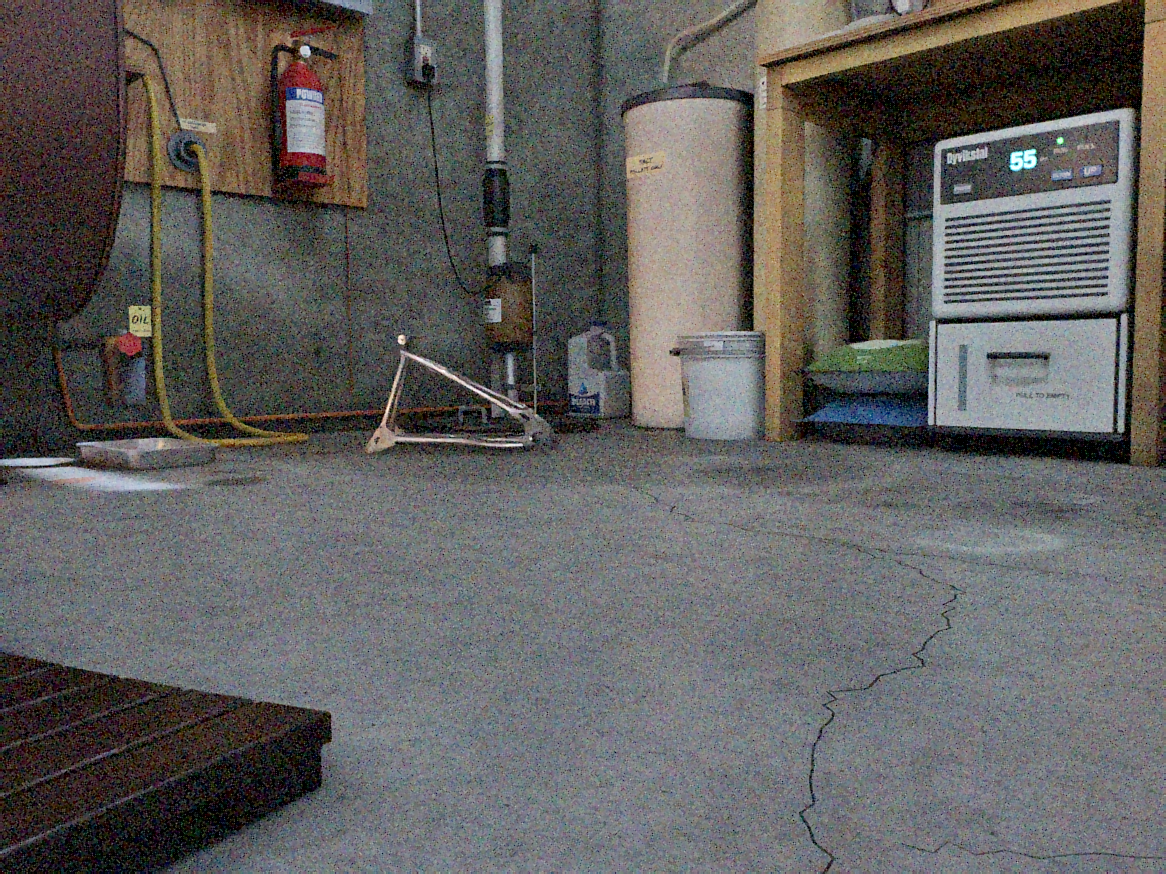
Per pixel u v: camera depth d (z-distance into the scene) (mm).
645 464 1675
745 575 819
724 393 2129
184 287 2256
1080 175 1611
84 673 478
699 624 671
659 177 2418
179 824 389
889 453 1814
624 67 3045
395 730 485
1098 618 675
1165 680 546
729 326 2452
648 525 1068
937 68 2059
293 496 1328
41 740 400
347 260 2537
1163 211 1526
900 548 926
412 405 2703
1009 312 1718
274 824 388
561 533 1025
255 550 951
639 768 437
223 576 838
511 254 2918
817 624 668
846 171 2298
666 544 958
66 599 762
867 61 1870
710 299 2425
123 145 1485
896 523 1063
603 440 2170
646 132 2431
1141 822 382
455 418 2655
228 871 353
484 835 377
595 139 3133
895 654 599
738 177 2432
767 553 909
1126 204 1574
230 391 2344
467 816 393
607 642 631
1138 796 404
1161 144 1521
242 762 383
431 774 433
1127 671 562
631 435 2300
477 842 372
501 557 905
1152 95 1526
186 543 992
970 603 719
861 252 2497
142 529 1078
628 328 3102
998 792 409
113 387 1742
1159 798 402
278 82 2302
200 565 884
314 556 919
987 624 663
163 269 2221
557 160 3026
